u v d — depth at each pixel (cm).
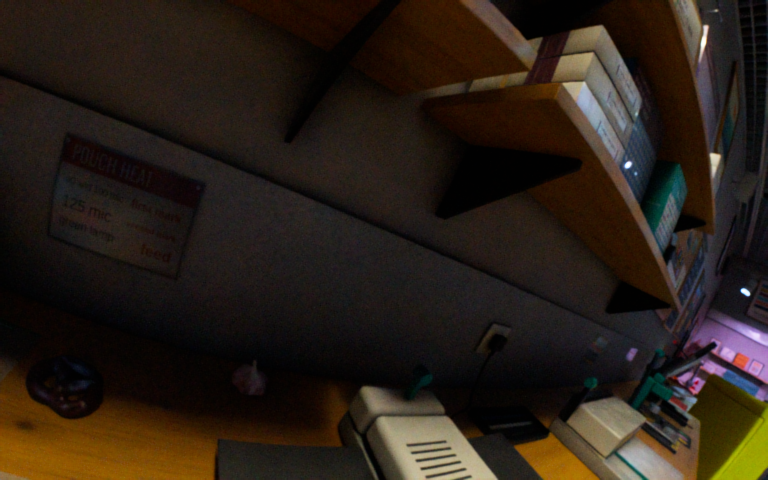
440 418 39.4
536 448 55.1
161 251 35.6
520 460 43.0
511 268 65.0
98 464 18.4
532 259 67.2
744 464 129.7
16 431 15.3
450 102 37.6
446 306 58.5
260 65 34.2
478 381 73.6
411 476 27.0
